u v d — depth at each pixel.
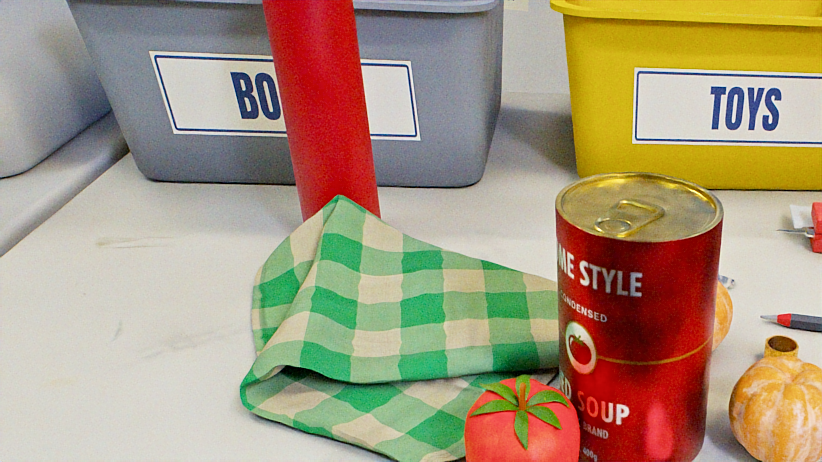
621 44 0.633
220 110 0.627
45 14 0.671
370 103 0.634
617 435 0.384
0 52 0.614
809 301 0.560
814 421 0.387
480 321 0.477
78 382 0.435
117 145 0.725
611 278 0.343
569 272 0.356
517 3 1.859
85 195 0.630
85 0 0.575
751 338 0.515
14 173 0.648
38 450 0.390
